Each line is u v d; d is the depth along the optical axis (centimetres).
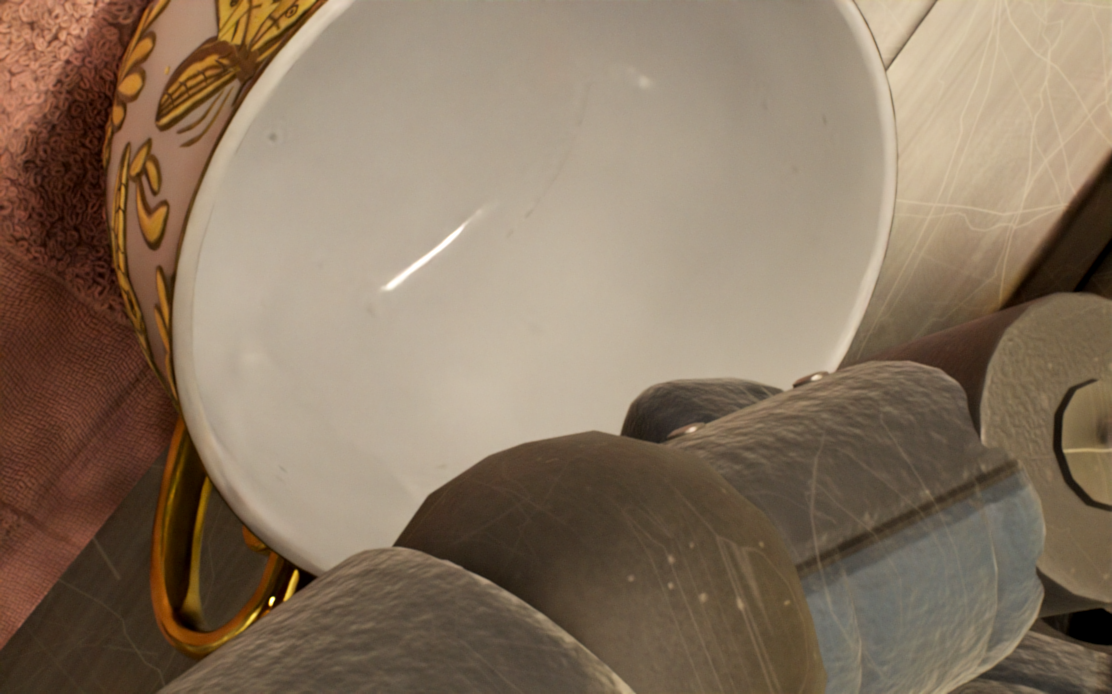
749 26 27.0
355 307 29.4
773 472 10.7
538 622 9.6
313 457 27.2
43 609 32.9
